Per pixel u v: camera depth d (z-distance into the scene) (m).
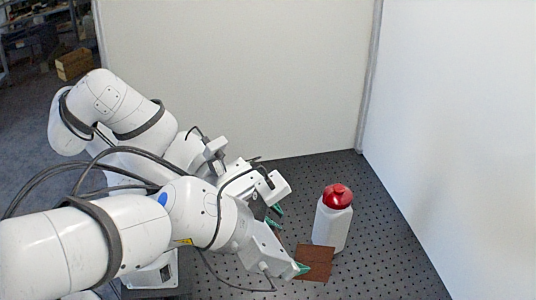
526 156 0.502
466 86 0.661
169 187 0.400
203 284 0.832
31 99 3.534
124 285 0.777
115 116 0.535
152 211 0.331
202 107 1.054
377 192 1.090
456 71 0.687
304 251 0.512
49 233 0.243
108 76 0.518
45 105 3.391
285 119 1.141
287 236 0.958
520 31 0.466
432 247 0.848
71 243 0.253
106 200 0.316
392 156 1.039
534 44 0.438
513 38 0.489
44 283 0.224
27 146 2.781
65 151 0.524
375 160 1.155
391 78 0.981
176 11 0.867
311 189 1.107
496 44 0.541
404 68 0.903
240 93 1.053
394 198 1.049
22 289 0.208
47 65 4.109
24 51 4.394
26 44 3.886
